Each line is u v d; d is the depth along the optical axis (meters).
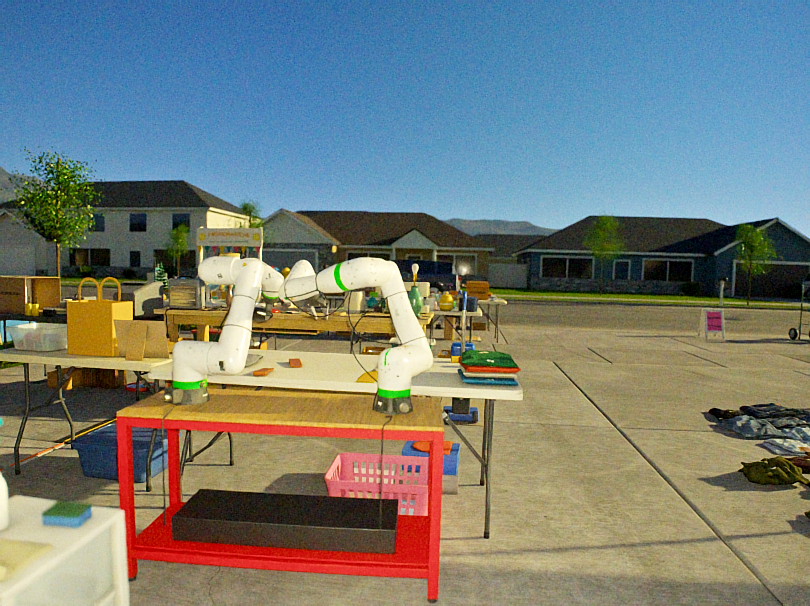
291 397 2.205
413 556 1.950
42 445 3.341
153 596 1.853
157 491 2.752
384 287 2.230
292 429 1.866
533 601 1.904
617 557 2.213
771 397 5.241
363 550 1.964
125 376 5.118
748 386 5.775
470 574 2.081
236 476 3.005
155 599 1.837
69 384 4.873
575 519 2.571
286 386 2.382
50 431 3.630
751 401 5.065
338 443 3.646
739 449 3.628
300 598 1.892
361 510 2.113
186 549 1.934
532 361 7.211
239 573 2.035
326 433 1.862
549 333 10.587
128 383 5.215
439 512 1.862
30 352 2.807
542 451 3.573
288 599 1.883
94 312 2.773
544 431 4.030
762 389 5.622
